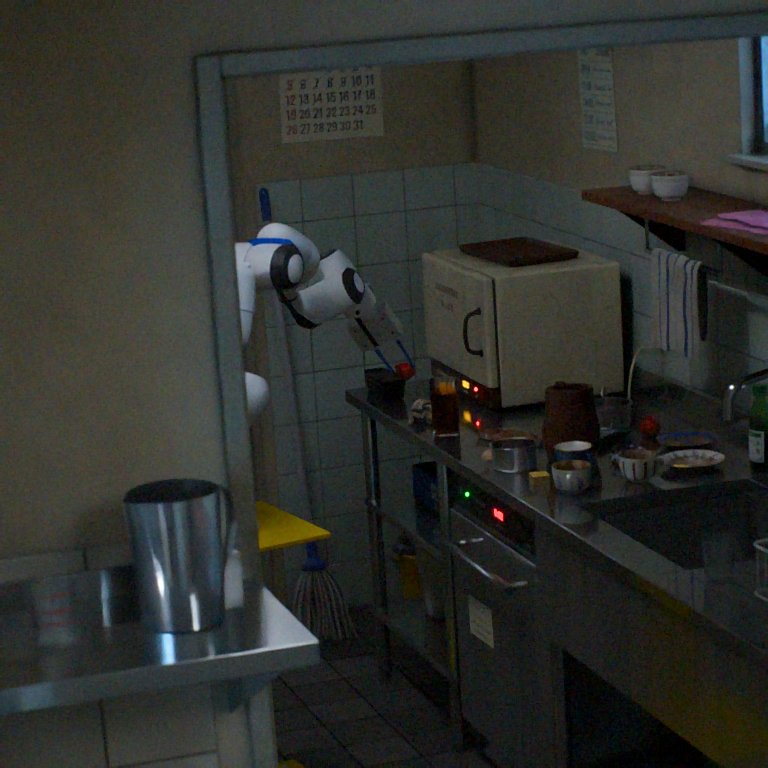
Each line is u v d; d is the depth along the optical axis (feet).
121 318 7.992
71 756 8.270
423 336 21.695
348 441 21.678
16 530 8.033
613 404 17.834
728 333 16.941
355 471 21.767
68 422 8.011
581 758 16.339
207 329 8.103
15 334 7.881
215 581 7.752
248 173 20.808
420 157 21.311
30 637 7.767
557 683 15.929
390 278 21.460
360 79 20.951
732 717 13.088
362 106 21.014
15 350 7.893
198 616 7.728
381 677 20.016
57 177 7.810
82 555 8.120
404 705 19.418
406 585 21.006
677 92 17.204
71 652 7.594
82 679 7.353
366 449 19.482
